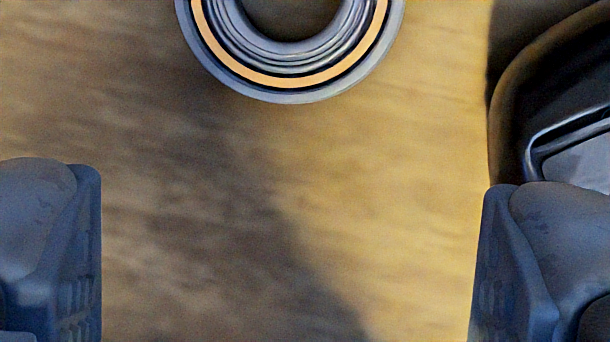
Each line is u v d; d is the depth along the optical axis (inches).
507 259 4.75
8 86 8.35
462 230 8.14
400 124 8.14
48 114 8.34
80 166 5.07
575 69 7.22
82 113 8.32
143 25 8.25
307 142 8.20
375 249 8.19
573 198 4.92
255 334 8.29
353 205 8.19
